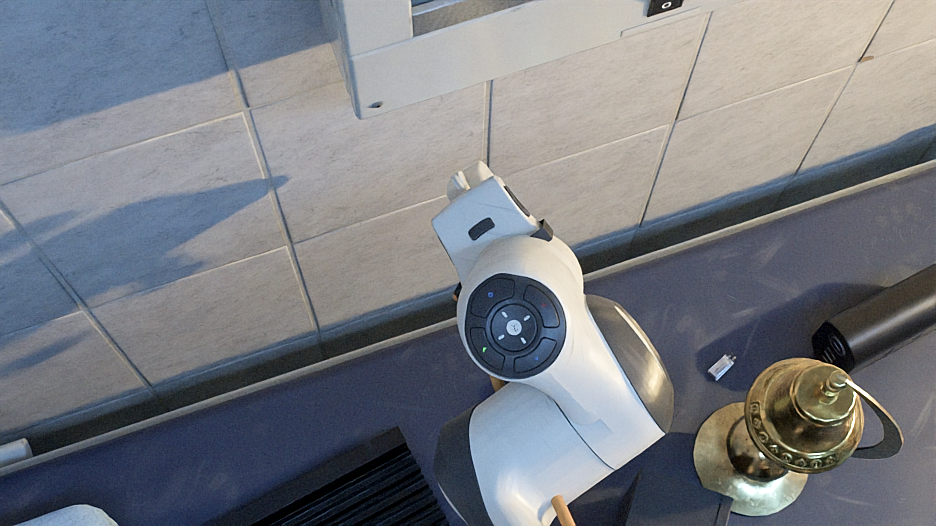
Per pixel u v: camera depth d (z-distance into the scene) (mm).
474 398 1443
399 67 941
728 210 1779
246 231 1324
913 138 1771
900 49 1474
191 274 1375
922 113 1687
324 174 1266
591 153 1441
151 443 1422
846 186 1859
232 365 1673
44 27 914
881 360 1461
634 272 1491
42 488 1407
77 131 1049
